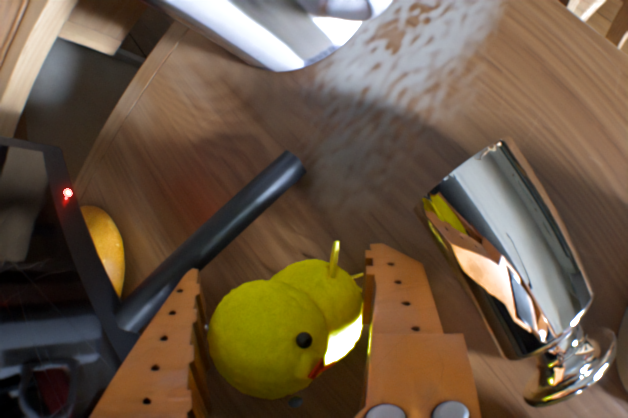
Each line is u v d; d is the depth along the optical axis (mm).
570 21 110
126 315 123
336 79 157
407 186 141
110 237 198
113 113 230
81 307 113
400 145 144
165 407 57
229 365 83
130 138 217
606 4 575
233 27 126
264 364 81
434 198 101
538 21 118
